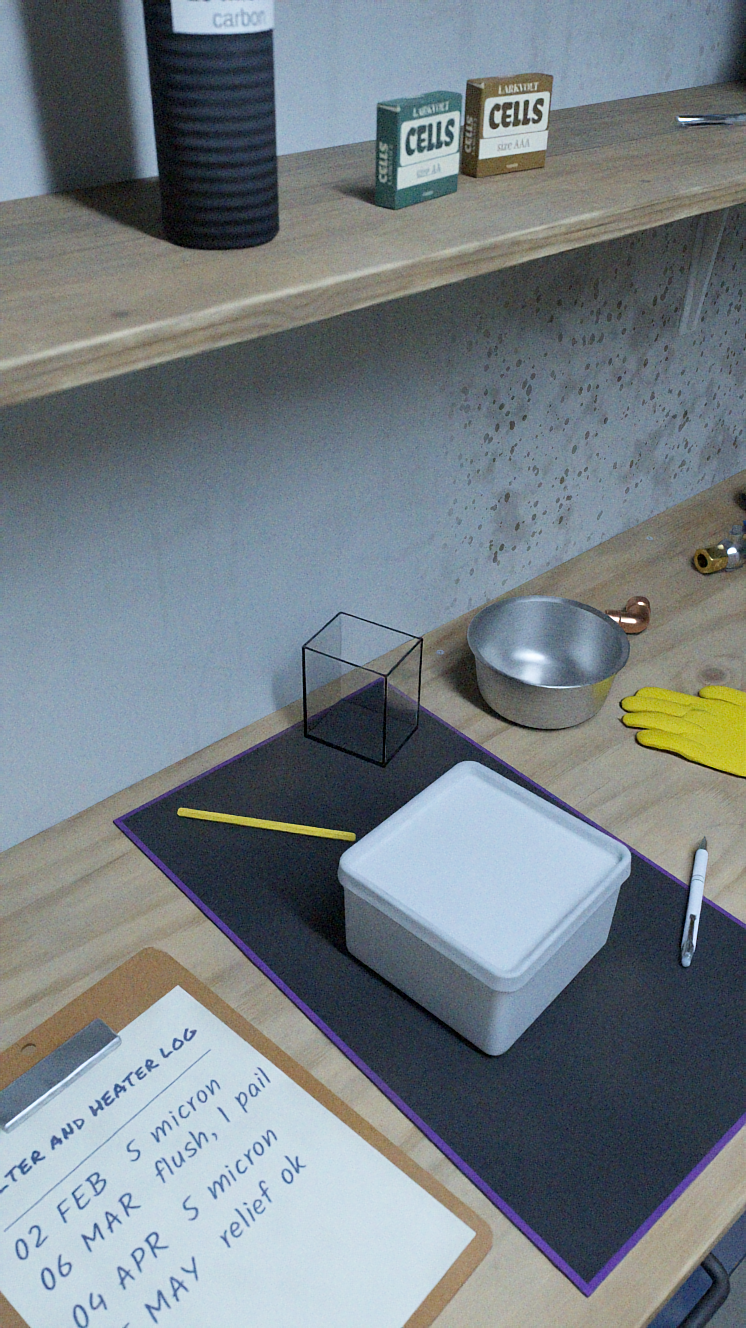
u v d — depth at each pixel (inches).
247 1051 28.94
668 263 45.12
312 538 38.15
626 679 42.77
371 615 42.32
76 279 21.09
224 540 35.41
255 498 35.50
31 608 31.55
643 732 39.58
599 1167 26.57
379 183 25.60
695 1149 26.99
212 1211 25.51
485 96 27.36
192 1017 29.76
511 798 32.09
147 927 32.44
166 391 31.33
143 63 26.61
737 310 50.47
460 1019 28.77
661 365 48.23
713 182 28.58
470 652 44.03
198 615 36.13
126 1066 28.52
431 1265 24.62
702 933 32.46
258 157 22.08
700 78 41.16
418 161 25.60
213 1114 27.48
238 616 37.41
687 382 50.35
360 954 30.84
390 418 38.09
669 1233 25.47
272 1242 24.97
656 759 38.98
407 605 43.59
